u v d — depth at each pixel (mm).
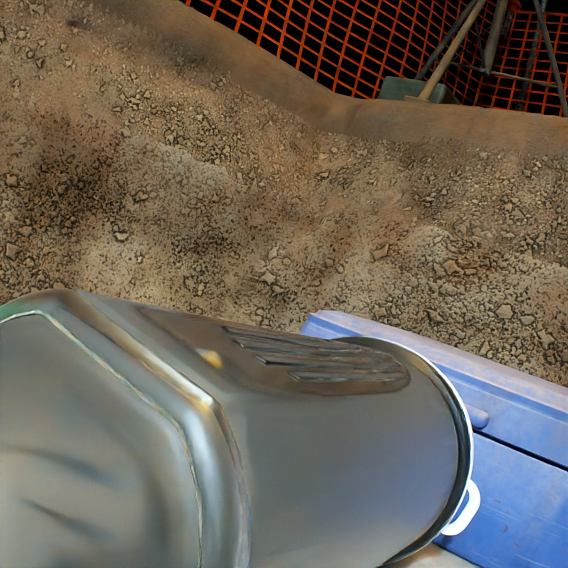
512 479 283
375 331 359
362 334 359
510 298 1183
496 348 1179
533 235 1188
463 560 295
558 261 1140
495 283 1204
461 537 297
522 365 1137
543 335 1127
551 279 1142
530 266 1176
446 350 357
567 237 1137
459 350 428
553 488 269
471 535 293
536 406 285
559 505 265
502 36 3094
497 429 294
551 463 404
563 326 1108
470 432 234
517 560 274
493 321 1193
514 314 1171
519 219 1221
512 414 291
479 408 303
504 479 286
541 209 1202
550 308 1128
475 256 1245
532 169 1234
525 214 1219
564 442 271
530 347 1137
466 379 312
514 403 293
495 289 1201
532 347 1134
